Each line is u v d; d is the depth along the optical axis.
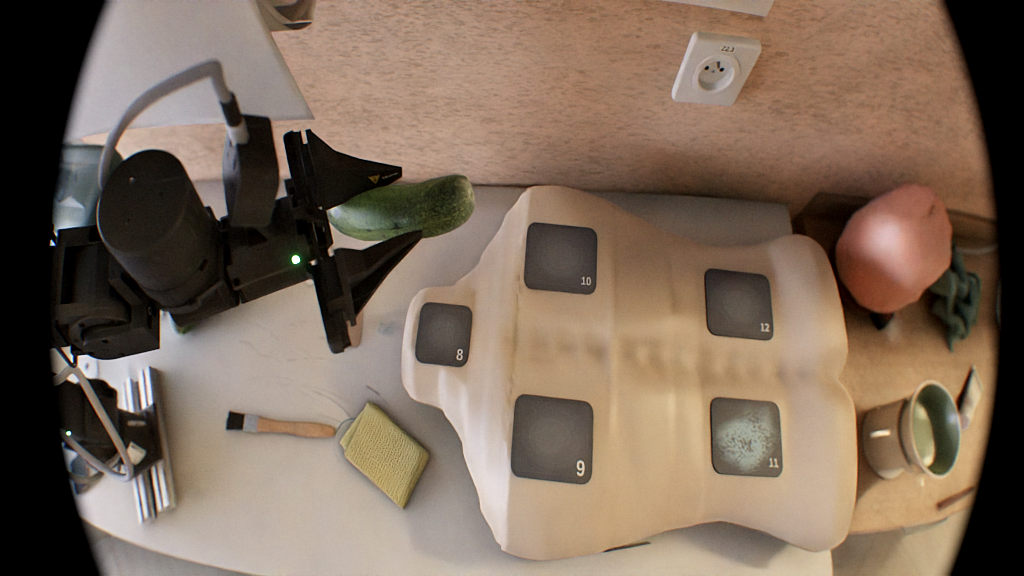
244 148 0.245
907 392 0.615
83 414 0.405
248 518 0.542
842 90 0.481
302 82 0.514
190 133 0.589
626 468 0.461
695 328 0.513
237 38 0.270
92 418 0.423
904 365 0.627
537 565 0.534
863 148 0.561
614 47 0.463
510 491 0.448
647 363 0.500
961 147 0.523
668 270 0.529
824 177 0.625
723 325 0.514
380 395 0.590
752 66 0.457
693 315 0.517
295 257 0.319
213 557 0.526
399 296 0.630
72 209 0.433
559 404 0.467
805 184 0.644
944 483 0.573
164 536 0.529
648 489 0.460
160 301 0.267
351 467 0.564
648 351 0.505
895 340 0.639
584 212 0.539
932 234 0.507
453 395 0.491
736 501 0.470
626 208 0.674
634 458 0.463
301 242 0.310
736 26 0.428
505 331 0.500
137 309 0.270
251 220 0.267
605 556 0.538
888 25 0.396
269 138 0.260
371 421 0.569
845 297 0.642
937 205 0.507
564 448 0.454
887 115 0.503
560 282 0.506
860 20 0.399
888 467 0.551
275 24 0.282
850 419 0.468
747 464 0.469
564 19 0.437
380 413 0.567
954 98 0.452
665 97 0.519
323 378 0.596
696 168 0.632
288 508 0.547
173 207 0.236
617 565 0.535
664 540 0.543
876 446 0.565
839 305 0.511
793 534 0.468
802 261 0.531
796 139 0.562
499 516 0.453
